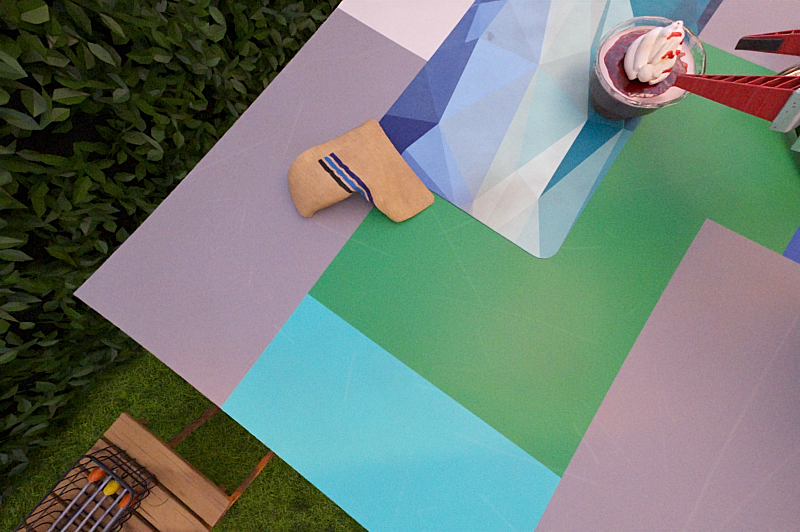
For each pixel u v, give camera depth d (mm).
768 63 411
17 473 1018
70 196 770
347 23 434
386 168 353
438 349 346
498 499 316
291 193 369
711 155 388
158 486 695
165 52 727
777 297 353
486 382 338
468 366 342
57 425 1127
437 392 337
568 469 321
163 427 1119
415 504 316
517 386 337
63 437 1119
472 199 378
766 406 332
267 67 988
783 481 319
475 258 366
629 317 350
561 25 426
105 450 676
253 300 359
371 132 364
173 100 775
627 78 347
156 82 715
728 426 328
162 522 680
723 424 328
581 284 358
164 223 379
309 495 1070
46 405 1054
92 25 682
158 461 703
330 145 349
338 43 428
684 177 383
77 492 695
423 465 323
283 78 418
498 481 319
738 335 346
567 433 327
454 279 361
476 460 323
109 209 777
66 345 1002
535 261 364
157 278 365
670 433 327
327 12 1125
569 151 390
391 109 404
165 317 356
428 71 415
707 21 422
